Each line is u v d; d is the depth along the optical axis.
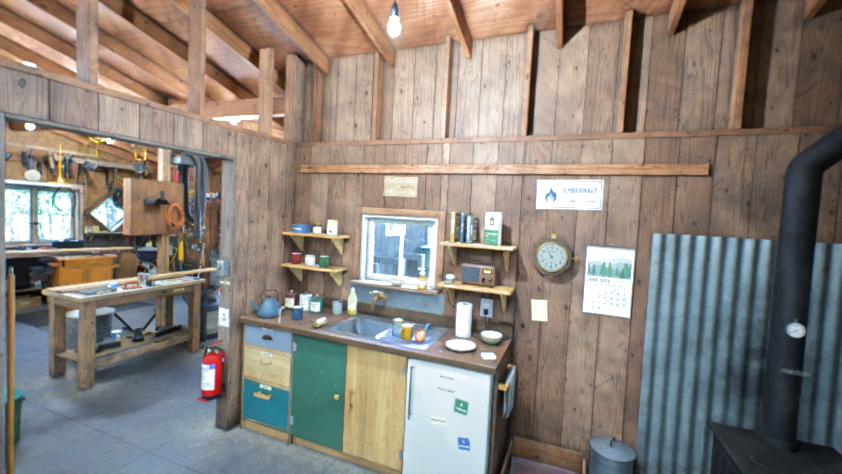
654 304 2.334
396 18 1.731
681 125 2.375
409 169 2.962
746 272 2.165
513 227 2.690
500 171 2.695
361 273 3.177
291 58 3.362
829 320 2.042
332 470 2.532
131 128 2.160
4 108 1.690
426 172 2.908
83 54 1.982
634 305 2.417
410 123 3.069
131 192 4.208
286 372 2.769
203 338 4.511
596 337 2.506
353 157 3.173
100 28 3.410
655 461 2.357
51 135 6.208
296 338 2.724
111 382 3.600
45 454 2.564
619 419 2.468
